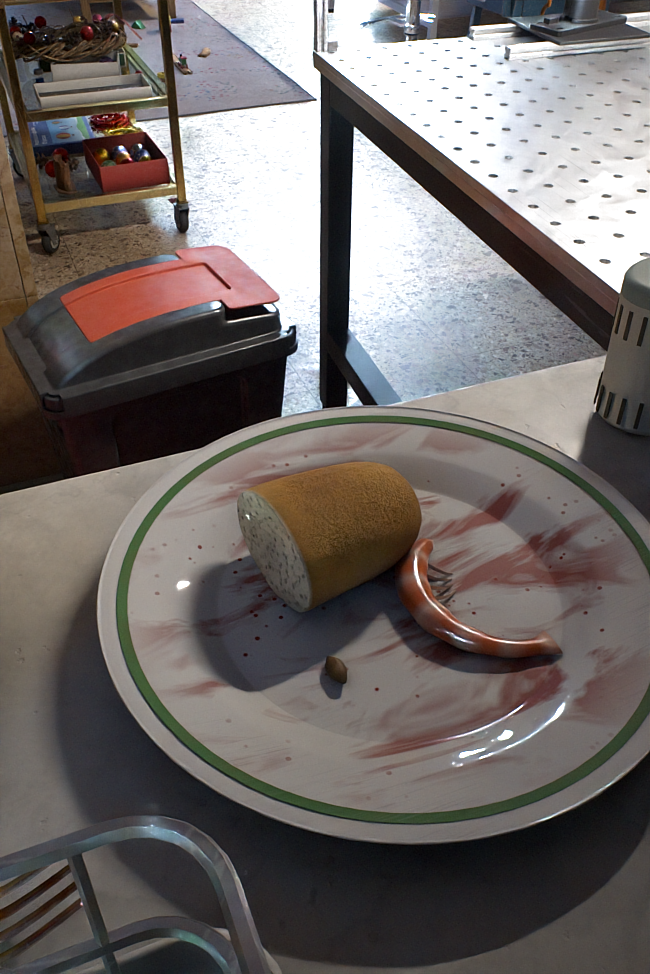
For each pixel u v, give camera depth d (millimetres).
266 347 1440
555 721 323
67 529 422
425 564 385
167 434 1487
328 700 340
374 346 2278
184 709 323
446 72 1489
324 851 300
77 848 185
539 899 288
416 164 1307
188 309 1385
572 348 2277
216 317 1388
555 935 279
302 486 370
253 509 374
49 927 267
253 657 356
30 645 367
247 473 429
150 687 328
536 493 420
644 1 5343
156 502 406
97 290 1452
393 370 2192
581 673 343
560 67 1516
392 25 4854
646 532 392
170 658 342
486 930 280
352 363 1796
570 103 1365
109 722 339
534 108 1345
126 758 327
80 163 3248
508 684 347
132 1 5235
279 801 292
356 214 2913
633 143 1230
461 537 410
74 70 2574
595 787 296
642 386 459
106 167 2600
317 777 303
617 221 1029
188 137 3468
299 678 348
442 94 1396
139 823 188
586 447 473
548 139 1241
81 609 383
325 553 354
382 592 384
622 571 379
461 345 2285
